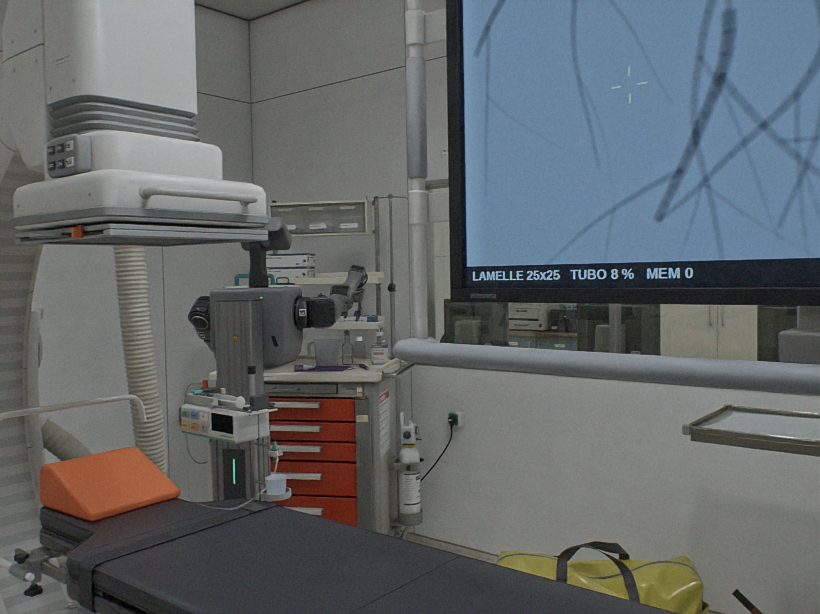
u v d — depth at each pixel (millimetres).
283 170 4467
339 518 3292
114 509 1698
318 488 3305
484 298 1468
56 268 3697
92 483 1751
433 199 1603
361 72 4047
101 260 3879
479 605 1211
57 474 1744
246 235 1651
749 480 2881
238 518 1671
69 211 1465
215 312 2483
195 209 1538
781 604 2827
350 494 3278
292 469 3325
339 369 3357
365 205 3629
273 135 4511
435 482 3841
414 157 1591
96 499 1703
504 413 3563
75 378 3777
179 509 1740
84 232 1493
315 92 4272
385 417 3471
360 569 1367
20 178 1956
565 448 3369
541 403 3436
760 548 2866
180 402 4255
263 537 1545
